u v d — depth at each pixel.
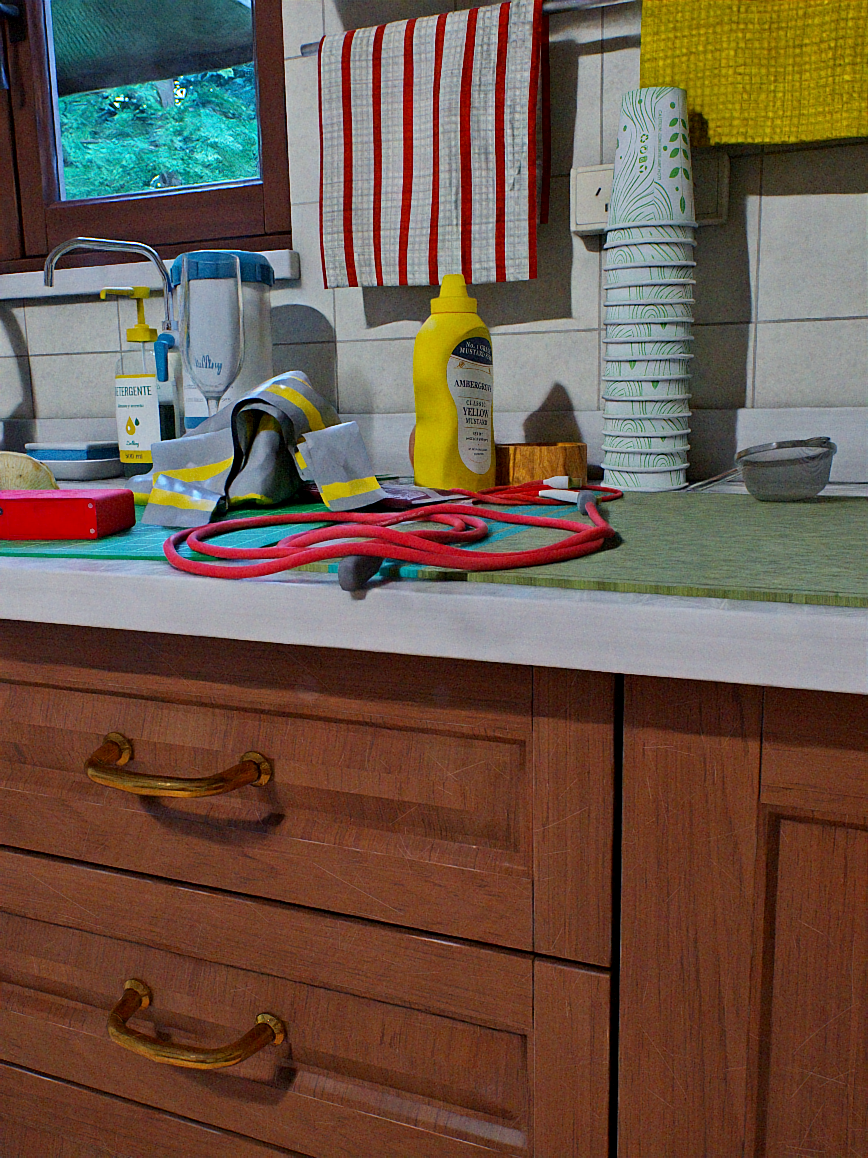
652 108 0.828
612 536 0.561
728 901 0.463
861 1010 0.449
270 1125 0.599
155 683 0.574
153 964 0.621
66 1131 0.671
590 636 0.425
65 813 0.620
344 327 1.114
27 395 1.308
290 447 0.795
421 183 0.981
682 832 0.466
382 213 1.002
